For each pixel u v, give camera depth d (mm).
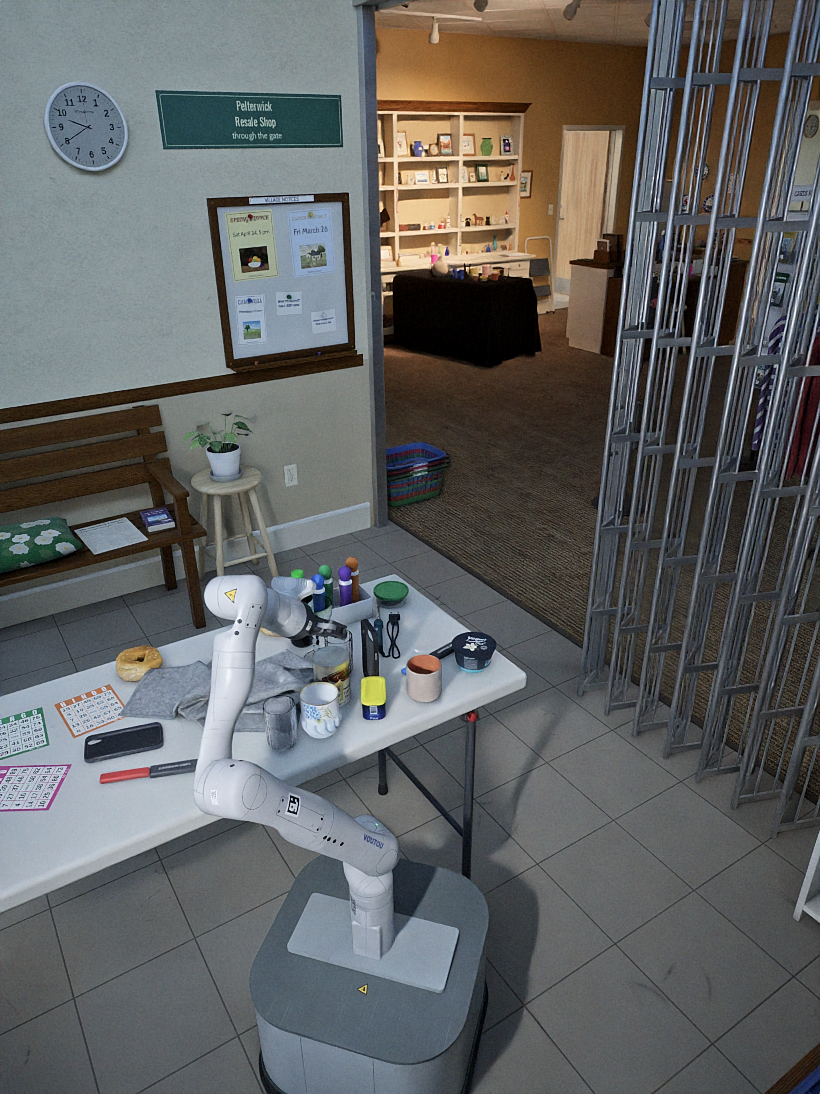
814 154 11653
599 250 7616
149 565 3701
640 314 2302
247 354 3567
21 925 2105
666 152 2226
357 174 3534
